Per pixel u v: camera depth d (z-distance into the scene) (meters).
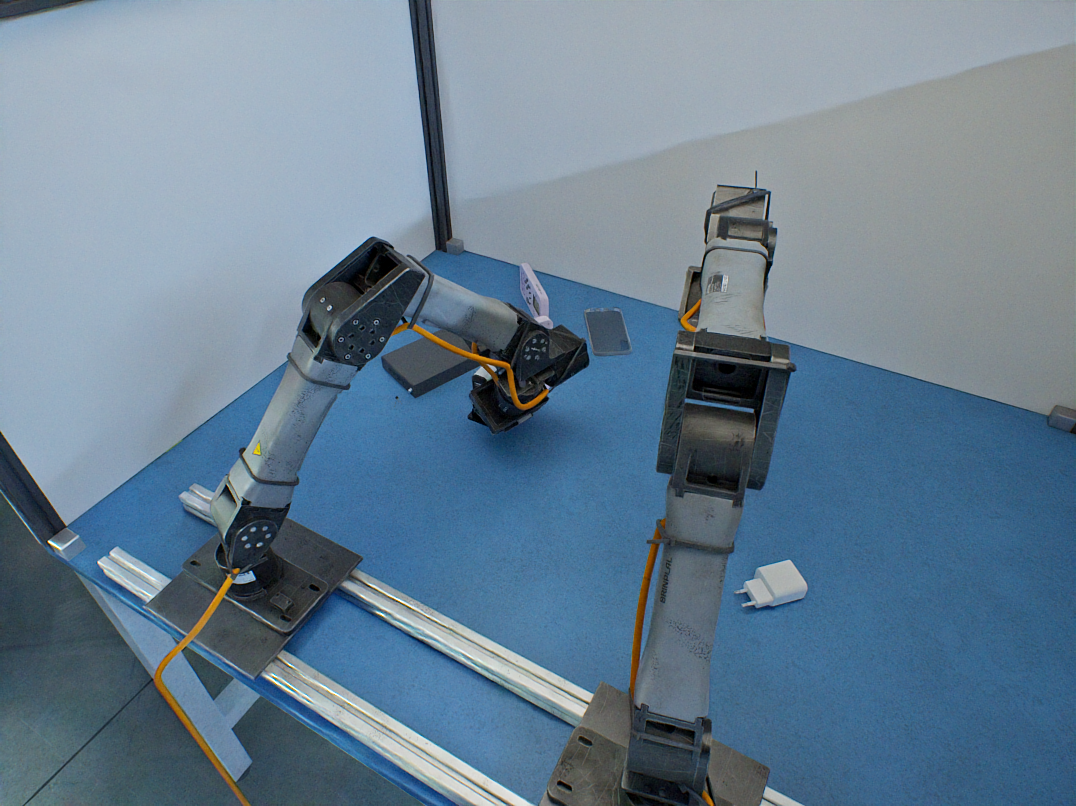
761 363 0.521
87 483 0.992
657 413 1.152
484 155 1.399
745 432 0.549
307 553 0.900
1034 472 1.043
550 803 0.673
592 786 0.675
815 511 0.990
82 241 0.879
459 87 1.337
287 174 1.135
